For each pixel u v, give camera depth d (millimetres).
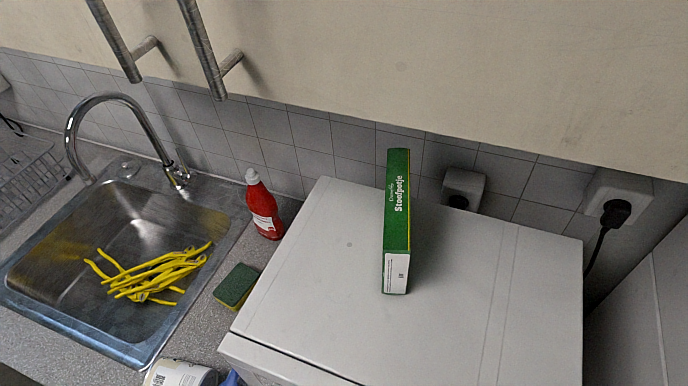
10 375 1701
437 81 283
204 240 1200
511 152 693
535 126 279
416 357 512
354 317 553
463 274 587
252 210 905
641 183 607
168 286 1080
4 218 1085
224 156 1052
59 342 837
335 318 554
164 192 1109
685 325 554
